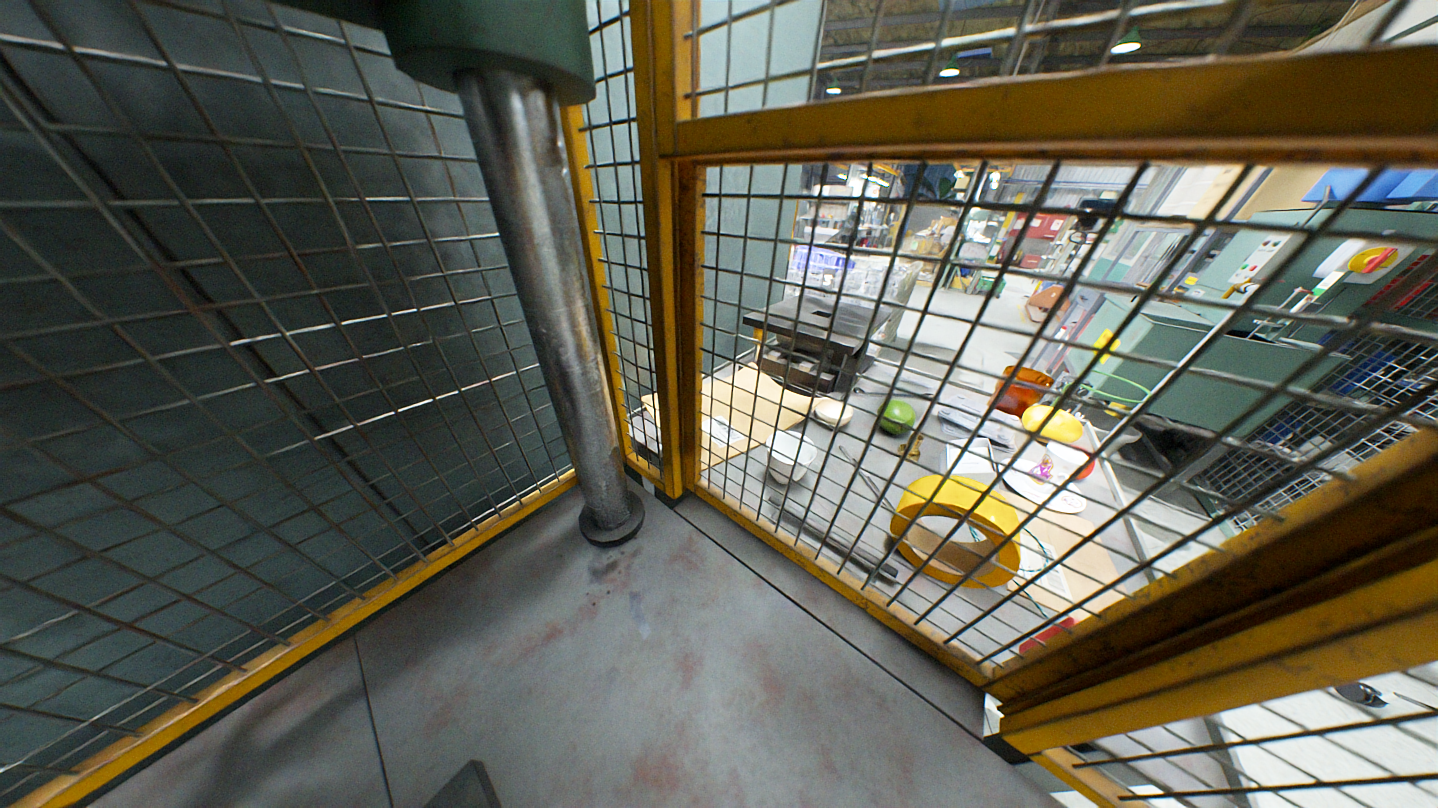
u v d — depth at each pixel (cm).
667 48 15.9
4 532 16.9
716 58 43.3
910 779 20.6
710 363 74.3
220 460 23.0
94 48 14.3
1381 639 9.2
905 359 18.1
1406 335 8.4
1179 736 15.0
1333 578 10.4
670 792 19.8
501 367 37.8
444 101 25.1
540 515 37.7
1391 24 6.0
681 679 25.0
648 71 17.2
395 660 24.8
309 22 18.8
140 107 15.8
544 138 15.8
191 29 16.0
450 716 22.2
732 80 47.0
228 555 25.1
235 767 19.1
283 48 18.5
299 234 22.0
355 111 21.8
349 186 23.0
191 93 12.8
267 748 20.0
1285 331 112.8
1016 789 20.2
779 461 39.5
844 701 24.2
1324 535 10.5
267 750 19.9
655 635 27.6
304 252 17.2
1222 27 563.8
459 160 21.0
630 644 26.9
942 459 47.9
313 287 17.9
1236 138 7.6
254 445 24.1
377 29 13.1
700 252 24.3
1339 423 130.8
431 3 10.8
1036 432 15.4
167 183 13.1
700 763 21.0
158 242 18.0
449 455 36.8
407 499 34.9
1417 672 91.6
